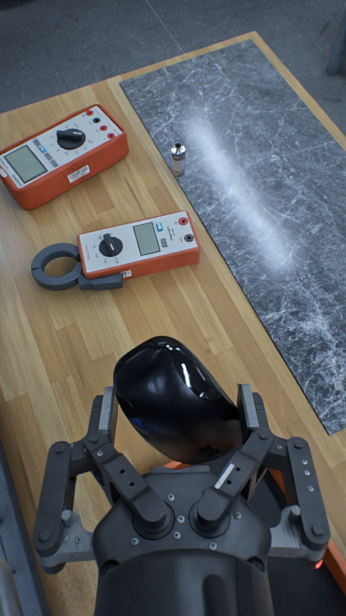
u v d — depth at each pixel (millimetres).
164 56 2232
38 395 537
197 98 741
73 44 2289
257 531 205
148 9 2396
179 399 257
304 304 576
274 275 595
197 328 569
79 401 532
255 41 803
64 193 667
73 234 635
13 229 641
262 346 556
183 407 258
